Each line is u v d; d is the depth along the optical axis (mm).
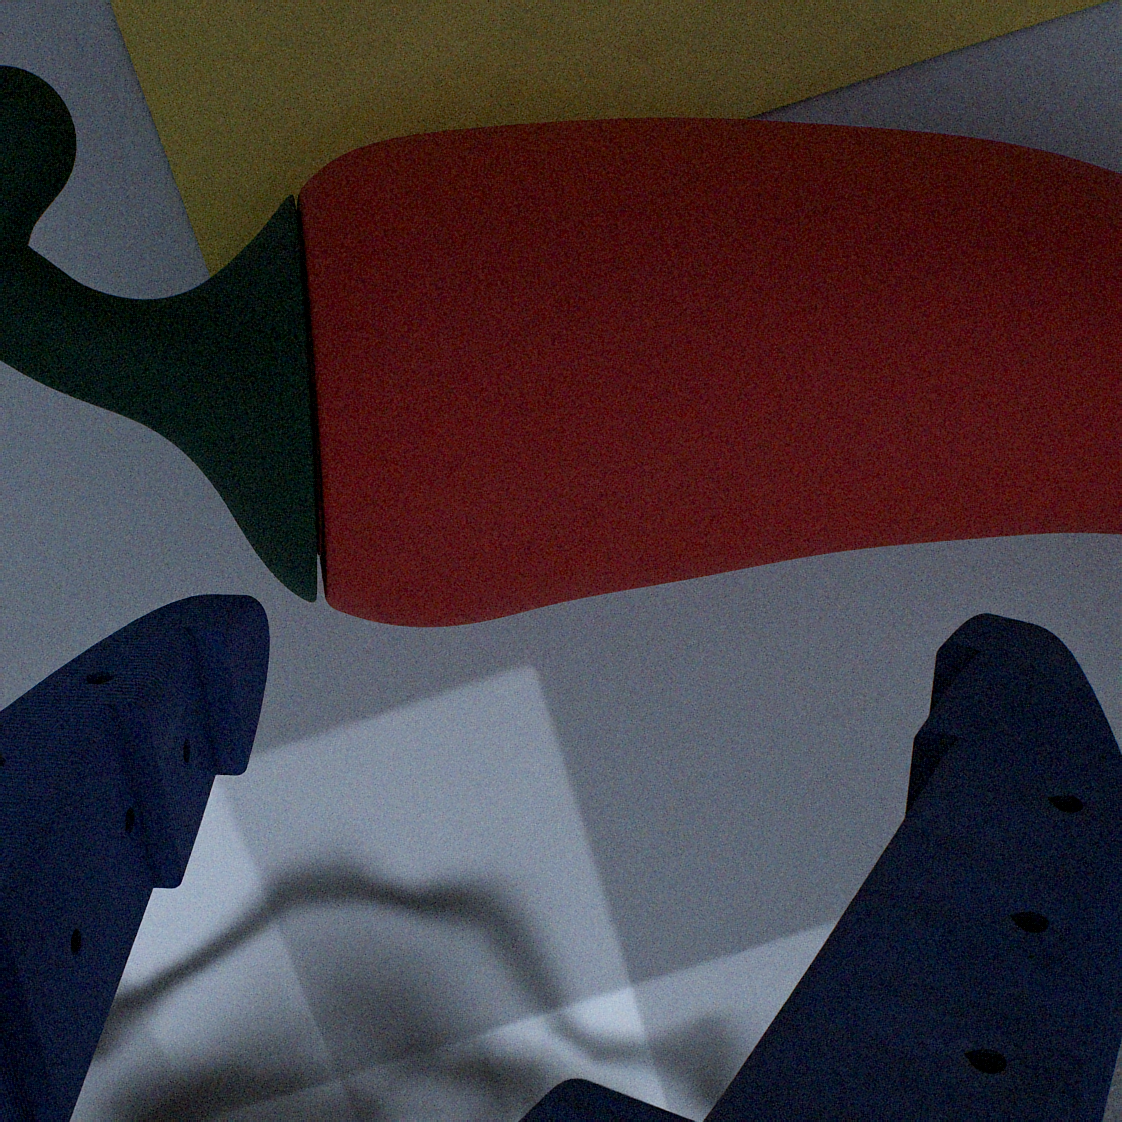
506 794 183
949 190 131
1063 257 131
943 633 177
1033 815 89
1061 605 177
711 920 192
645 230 126
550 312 125
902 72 152
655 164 129
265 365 130
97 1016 105
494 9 147
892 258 128
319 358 127
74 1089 102
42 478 164
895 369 129
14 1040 96
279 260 131
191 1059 196
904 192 130
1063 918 82
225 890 186
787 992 197
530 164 128
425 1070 198
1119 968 81
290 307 128
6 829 96
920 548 173
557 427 126
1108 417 135
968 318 129
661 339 126
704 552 138
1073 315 131
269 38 147
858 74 151
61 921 99
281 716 177
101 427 162
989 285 130
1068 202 133
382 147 133
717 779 184
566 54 149
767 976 196
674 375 126
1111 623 178
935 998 79
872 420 131
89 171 152
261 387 131
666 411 127
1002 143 138
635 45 149
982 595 176
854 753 183
